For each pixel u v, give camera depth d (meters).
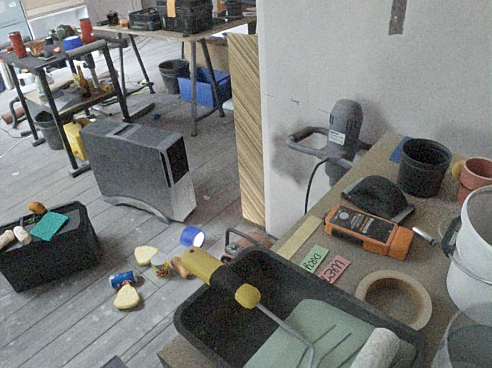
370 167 0.733
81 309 1.514
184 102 3.206
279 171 1.487
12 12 3.716
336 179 1.112
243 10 2.733
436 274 0.504
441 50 0.833
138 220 1.973
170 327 1.425
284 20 1.101
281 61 1.195
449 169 0.708
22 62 2.053
